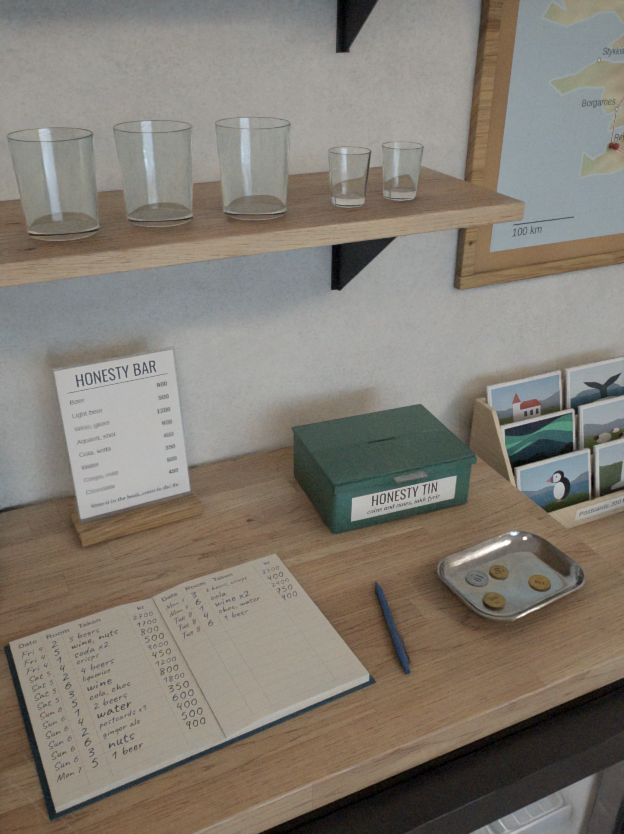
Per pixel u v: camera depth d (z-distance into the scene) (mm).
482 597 907
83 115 892
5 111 857
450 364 1294
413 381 1276
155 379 987
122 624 856
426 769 790
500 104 1104
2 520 1034
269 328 1118
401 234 859
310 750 730
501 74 1084
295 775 707
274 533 1016
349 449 1046
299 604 883
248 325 1101
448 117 1092
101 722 743
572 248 1280
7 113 859
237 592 898
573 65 1127
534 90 1118
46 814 672
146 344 1048
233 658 810
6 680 799
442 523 1038
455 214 877
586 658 833
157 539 1003
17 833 657
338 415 1240
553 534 1020
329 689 777
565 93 1142
